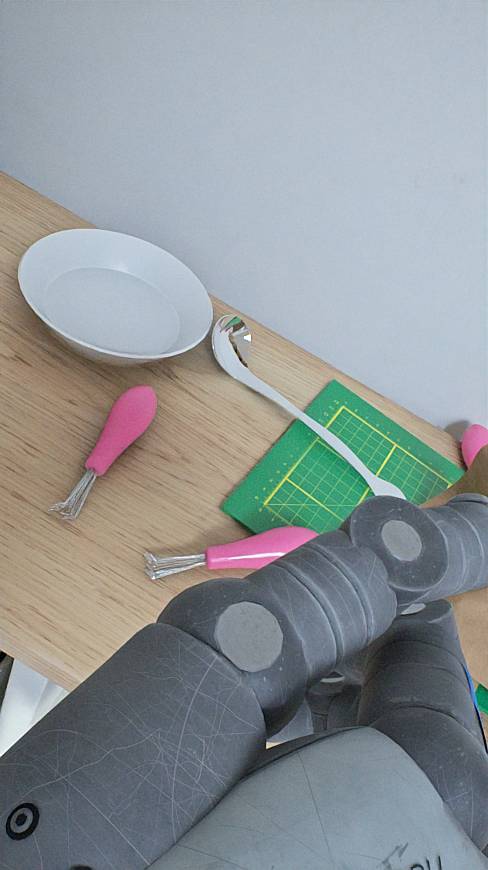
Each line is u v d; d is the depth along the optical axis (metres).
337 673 0.174
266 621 0.109
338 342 0.530
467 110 0.391
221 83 0.439
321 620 0.115
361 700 0.124
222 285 0.540
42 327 0.432
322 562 0.124
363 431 0.477
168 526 0.366
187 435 0.416
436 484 0.468
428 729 0.100
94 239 0.481
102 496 0.363
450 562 0.135
